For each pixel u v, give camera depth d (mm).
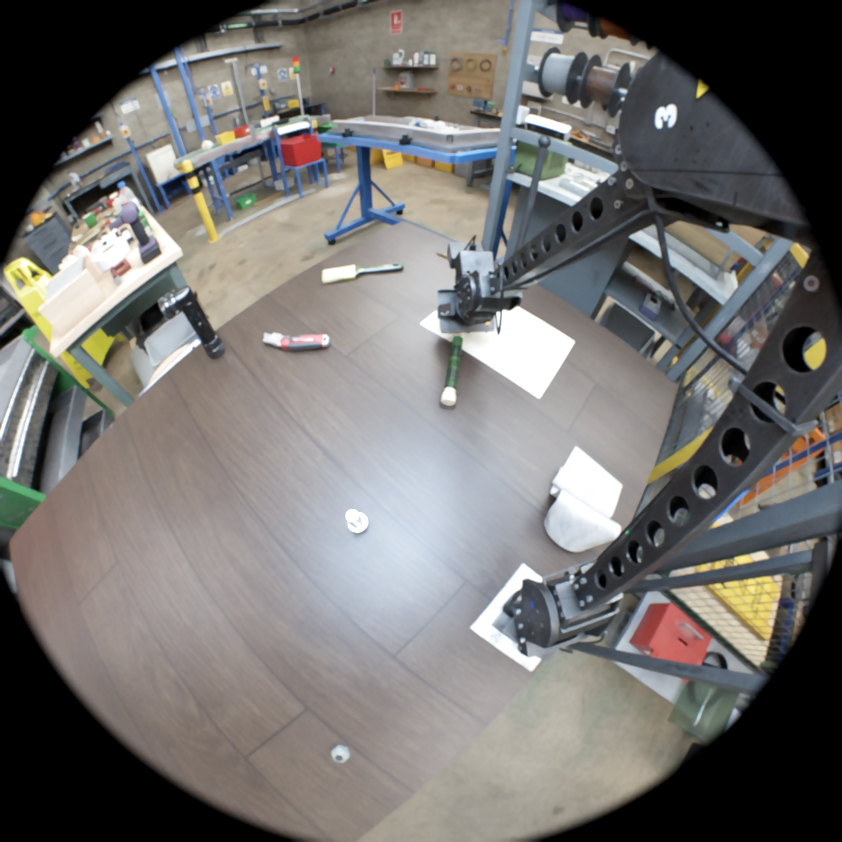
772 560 344
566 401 596
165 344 1132
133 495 463
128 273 685
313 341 629
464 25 1729
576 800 561
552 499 498
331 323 682
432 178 2947
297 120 2315
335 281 760
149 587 382
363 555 450
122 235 821
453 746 296
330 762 273
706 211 101
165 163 2573
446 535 469
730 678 266
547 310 729
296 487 499
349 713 321
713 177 63
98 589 357
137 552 409
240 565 426
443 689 347
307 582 424
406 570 441
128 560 398
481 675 358
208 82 2361
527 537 467
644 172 94
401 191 2695
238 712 299
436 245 857
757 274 501
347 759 279
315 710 319
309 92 3514
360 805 236
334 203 2547
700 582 527
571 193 874
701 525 118
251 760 258
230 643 359
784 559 317
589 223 180
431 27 1892
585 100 597
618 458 535
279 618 391
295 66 1928
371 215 2100
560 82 570
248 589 408
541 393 603
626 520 474
